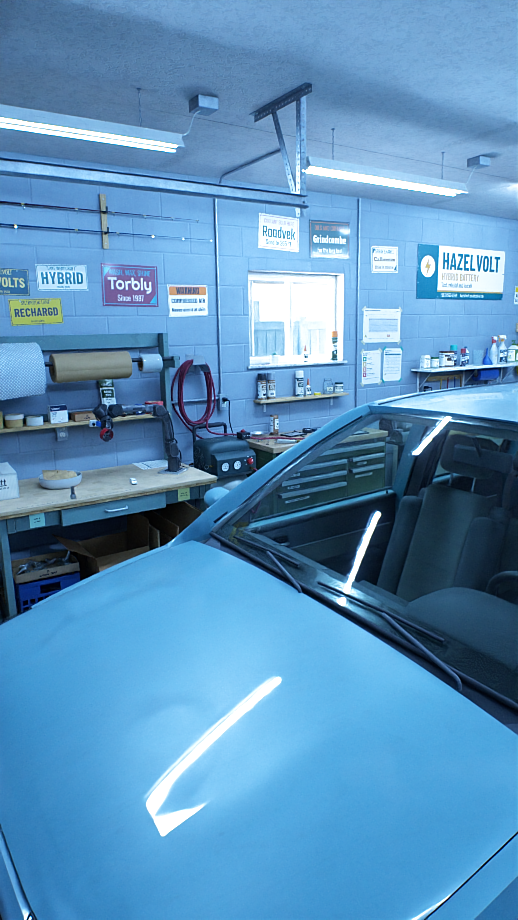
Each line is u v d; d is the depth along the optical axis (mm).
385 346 5144
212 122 2938
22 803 1241
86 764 1285
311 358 4861
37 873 1084
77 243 3625
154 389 4060
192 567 2061
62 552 3595
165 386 3971
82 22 1947
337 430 2476
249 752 1224
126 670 1559
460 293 5541
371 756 1169
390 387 5263
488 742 1172
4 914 1064
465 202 4970
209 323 4200
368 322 4994
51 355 3419
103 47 2126
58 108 2706
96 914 976
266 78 2425
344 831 1030
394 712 1265
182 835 1071
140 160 3579
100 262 3720
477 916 892
